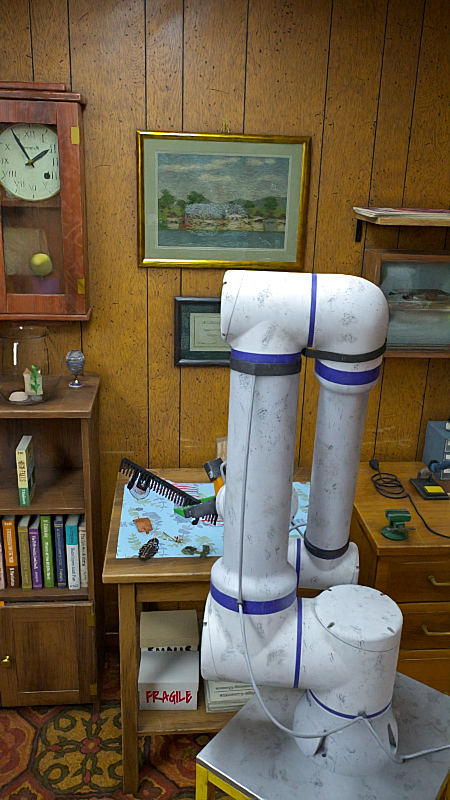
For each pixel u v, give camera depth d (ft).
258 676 3.821
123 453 7.147
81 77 5.928
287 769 3.929
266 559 3.723
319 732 3.953
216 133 6.133
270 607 3.727
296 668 3.771
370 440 7.363
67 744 6.667
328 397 3.712
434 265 6.739
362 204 6.514
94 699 6.893
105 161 6.174
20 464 6.120
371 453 7.417
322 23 5.960
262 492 3.622
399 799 3.765
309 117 6.209
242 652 3.784
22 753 6.549
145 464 7.213
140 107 6.051
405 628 6.072
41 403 5.966
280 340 3.438
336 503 4.056
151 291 6.606
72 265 6.042
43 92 5.552
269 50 5.993
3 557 6.544
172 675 6.193
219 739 4.119
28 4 5.710
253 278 3.445
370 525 6.055
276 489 3.640
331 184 6.425
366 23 5.993
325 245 6.613
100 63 5.905
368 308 3.372
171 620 6.915
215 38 5.922
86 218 6.285
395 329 6.925
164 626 6.822
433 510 6.363
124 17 5.805
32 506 6.261
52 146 5.735
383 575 5.871
